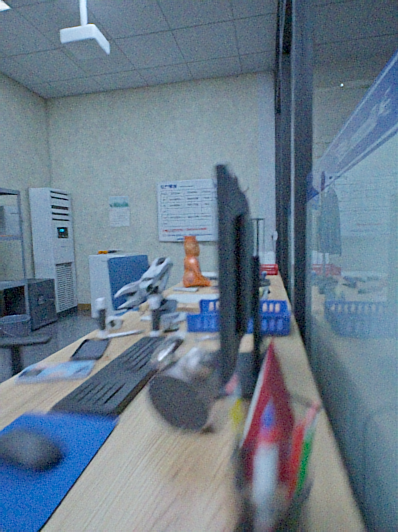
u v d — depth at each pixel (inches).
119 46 130.97
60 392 26.87
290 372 29.51
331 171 27.91
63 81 158.99
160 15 113.16
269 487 11.44
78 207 180.68
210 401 19.59
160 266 46.63
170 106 164.23
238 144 159.25
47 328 150.02
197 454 18.80
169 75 155.79
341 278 26.32
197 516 14.65
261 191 159.32
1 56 136.11
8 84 152.56
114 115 170.84
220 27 120.49
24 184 162.33
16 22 115.09
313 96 37.87
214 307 51.62
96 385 26.44
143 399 25.36
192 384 19.45
